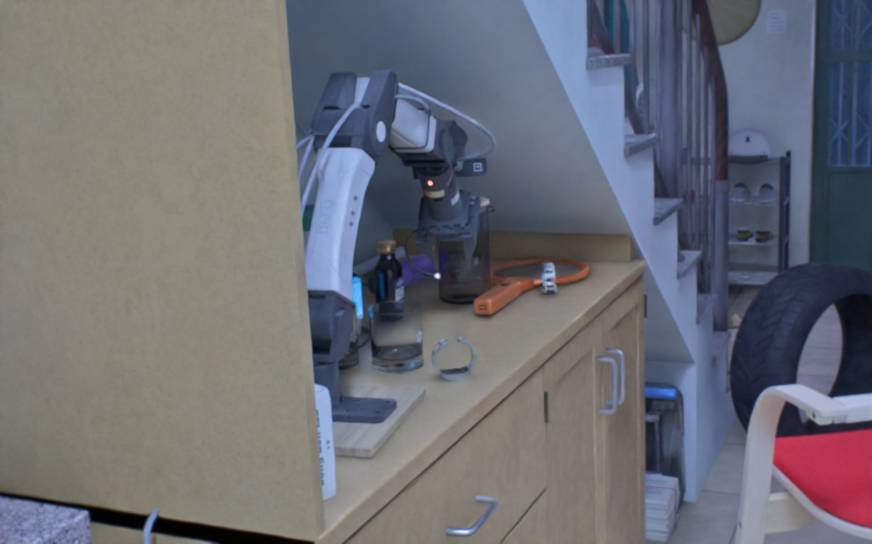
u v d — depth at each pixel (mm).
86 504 1181
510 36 1668
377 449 1284
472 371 1580
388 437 1323
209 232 1038
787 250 5439
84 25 1045
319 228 1398
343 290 1382
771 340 3063
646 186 2346
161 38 1013
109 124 1059
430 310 1956
